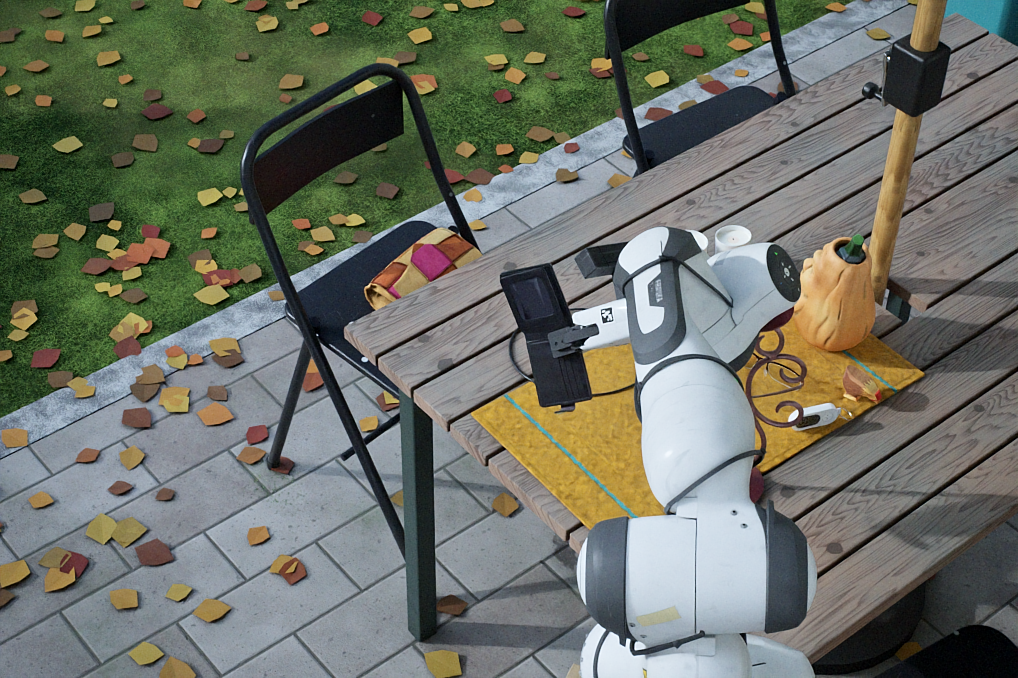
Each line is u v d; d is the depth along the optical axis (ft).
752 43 14.911
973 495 7.947
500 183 13.433
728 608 5.246
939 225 9.351
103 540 10.786
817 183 9.600
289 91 14.299
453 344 8.621
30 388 11.765
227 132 13.846
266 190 9.826
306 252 12.831
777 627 5.297
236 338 12.128
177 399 11.678
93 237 12.918
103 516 10.920
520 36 14.935
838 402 8.348
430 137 10.393
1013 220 9.391
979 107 10.141
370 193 13.346
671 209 9.416
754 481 7.947
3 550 10.732
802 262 9.113
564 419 8.239
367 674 10.103
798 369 8.509
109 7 15.164
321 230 12.975
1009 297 8.937
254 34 14.895
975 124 10.032
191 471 11.231
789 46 14.857
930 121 10.034
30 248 12.816
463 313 8.787
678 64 14.666
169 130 13.888
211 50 14.711
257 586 10.559
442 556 10.751
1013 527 10.992
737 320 6.354
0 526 10.848
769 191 9.546
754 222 9.346
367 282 10.335
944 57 8.008
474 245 10.648
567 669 10.150
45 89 14.266
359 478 11.209
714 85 14.409
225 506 11.020
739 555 5.248
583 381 7.295
